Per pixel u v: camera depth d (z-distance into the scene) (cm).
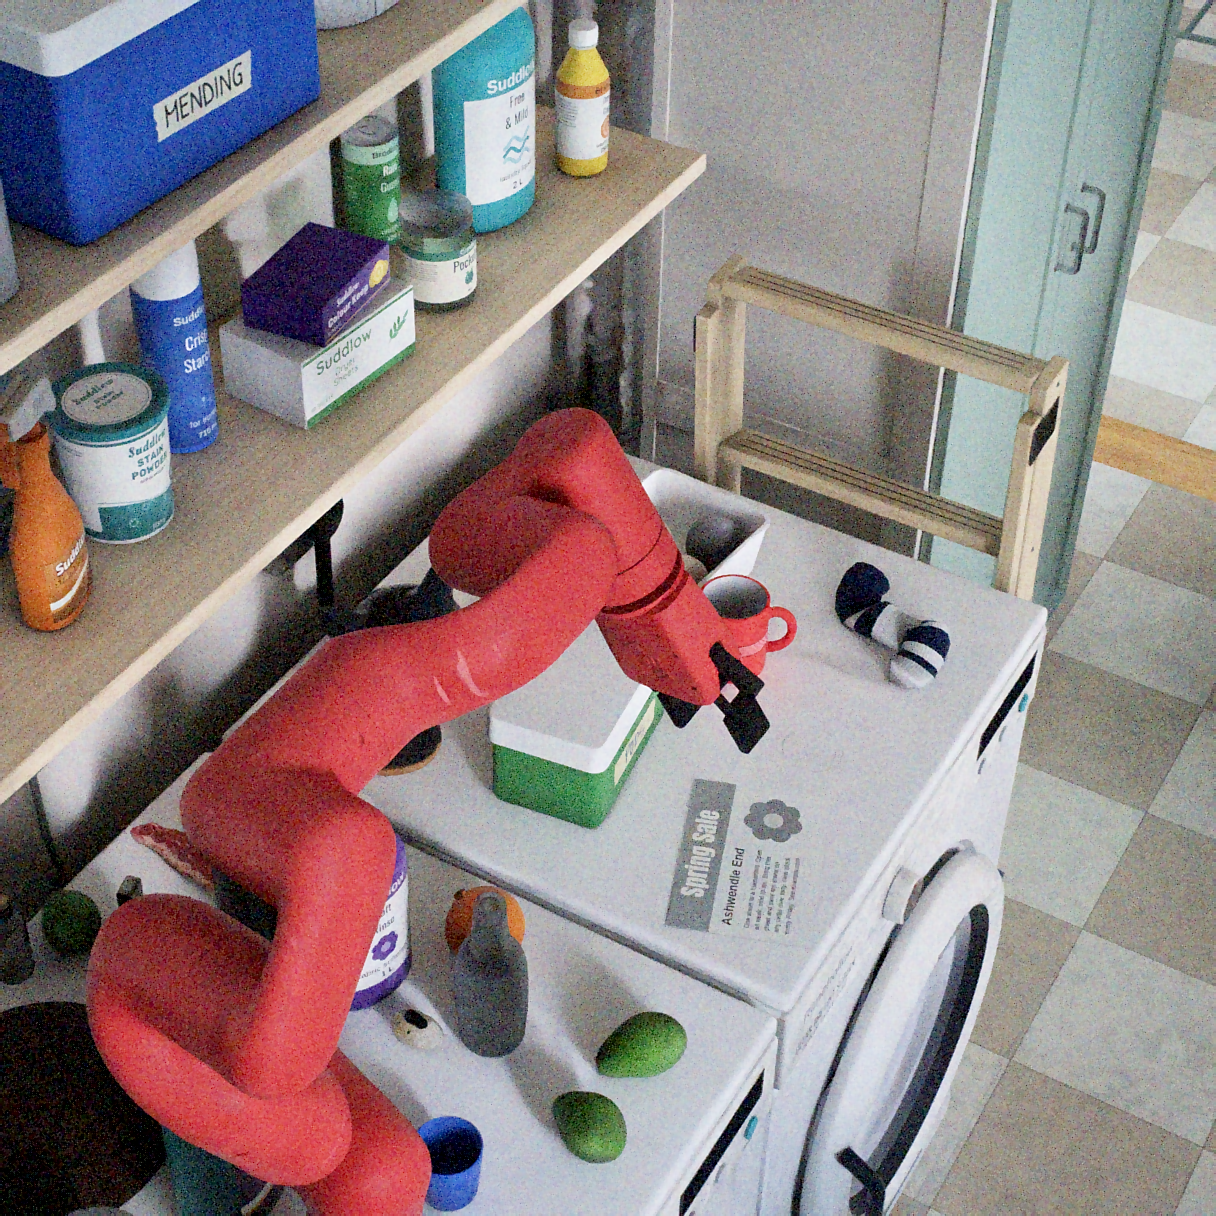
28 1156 189.7
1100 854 360.1
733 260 260.4
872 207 275.1
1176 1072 326.6
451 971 213.4
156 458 192.5
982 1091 323.6
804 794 232.0
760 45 270.6
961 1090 323.7
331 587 253.2
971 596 257.3
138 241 166.8
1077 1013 334.9
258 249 227.0
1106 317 350.8
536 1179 195.3
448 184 233.5
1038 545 263.4
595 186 245.5
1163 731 382.6
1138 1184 311.5
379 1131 159.7
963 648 250.3
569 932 217.3
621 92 260.4
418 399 213.8
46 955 214.4
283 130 180.3
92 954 140.6
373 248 212.0
